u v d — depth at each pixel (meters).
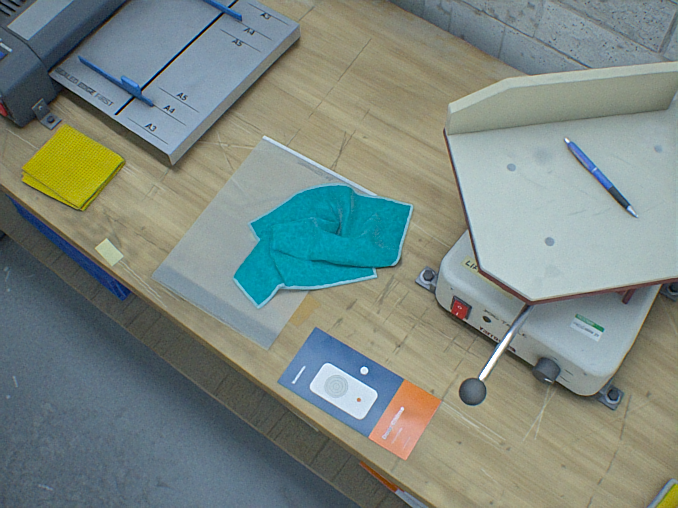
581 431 1.087
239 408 1.755
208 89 1.287
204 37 1.339
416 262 1.210
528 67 1.433
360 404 1.111
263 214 1.246
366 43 1.407
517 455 1.074
